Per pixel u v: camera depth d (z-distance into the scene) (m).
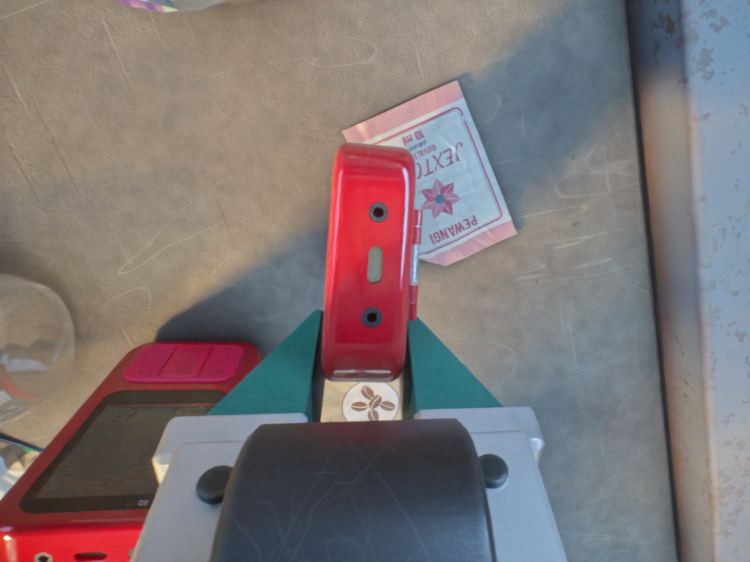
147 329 0.261
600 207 0.280
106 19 0.216
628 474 0.345
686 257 0.263
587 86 0.258
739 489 0.307
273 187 0.249
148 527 0.076
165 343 0.259
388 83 0.242
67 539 0.155
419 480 0.064
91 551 0.158
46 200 0.234
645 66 0.254
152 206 0.242
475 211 0.263
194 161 0.239
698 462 0.313
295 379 0.127
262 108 0.237
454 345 0.292
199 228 0.249
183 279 0.256
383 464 0.066
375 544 0.058
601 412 0.324
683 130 0.236
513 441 0.096
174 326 0.262
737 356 0.275
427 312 0.283
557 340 0.302
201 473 0.084
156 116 0.231
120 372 0.231
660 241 0.286
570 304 0.296
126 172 0.236
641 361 0.317
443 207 0.261
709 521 0.320
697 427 0.302
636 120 0.277
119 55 0.221
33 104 0.222
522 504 0.085
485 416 0.116
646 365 0.319
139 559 0.071
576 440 0.328
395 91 0.244
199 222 0.248
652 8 0.235
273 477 0.063
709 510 0.316
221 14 0.222
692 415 0.304
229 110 0.235
